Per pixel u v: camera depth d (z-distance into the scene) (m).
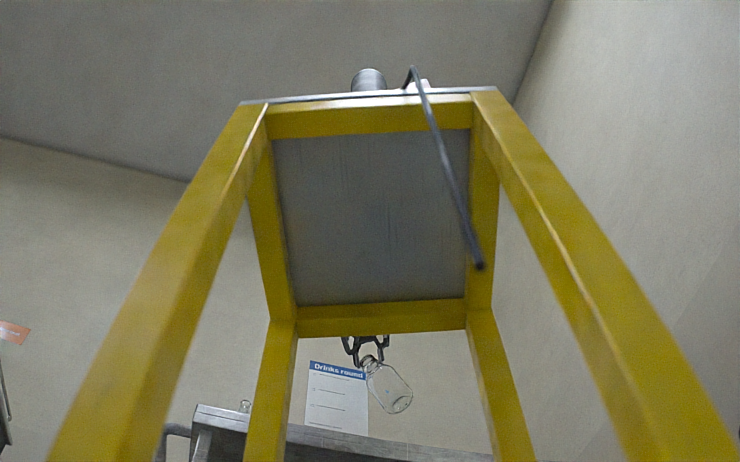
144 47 2.391
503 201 2.414
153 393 0.268
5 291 1.737
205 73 2.468
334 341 2.080
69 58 2.393
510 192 0.465
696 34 1.276
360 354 2.061
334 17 2.356
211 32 2.372
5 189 2.218
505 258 2.249
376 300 0.782
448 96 0.621
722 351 1.001
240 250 2.391
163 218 2.417
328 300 0.780
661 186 1.338
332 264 0.750
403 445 1.064
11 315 1.661
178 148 2.654
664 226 1.293
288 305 0.741
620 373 0.252
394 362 2.077
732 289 1.015
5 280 1.779
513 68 2.480
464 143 0.665
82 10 2.280
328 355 2.006
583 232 0.353
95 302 1.855
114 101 2.517
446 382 2.062
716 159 1.141
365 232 0.726
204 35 2.377
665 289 1.237
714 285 1.072
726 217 1.076
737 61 1.105
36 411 1.406
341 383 1.904
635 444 0.232
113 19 2.314
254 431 0.589
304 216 0.712
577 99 1.913
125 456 0.228
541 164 0.447
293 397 1.787
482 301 0.742
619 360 0.254
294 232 0.724
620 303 0.289
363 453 1.022
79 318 1.766
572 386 1.533
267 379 0.658
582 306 0.304
